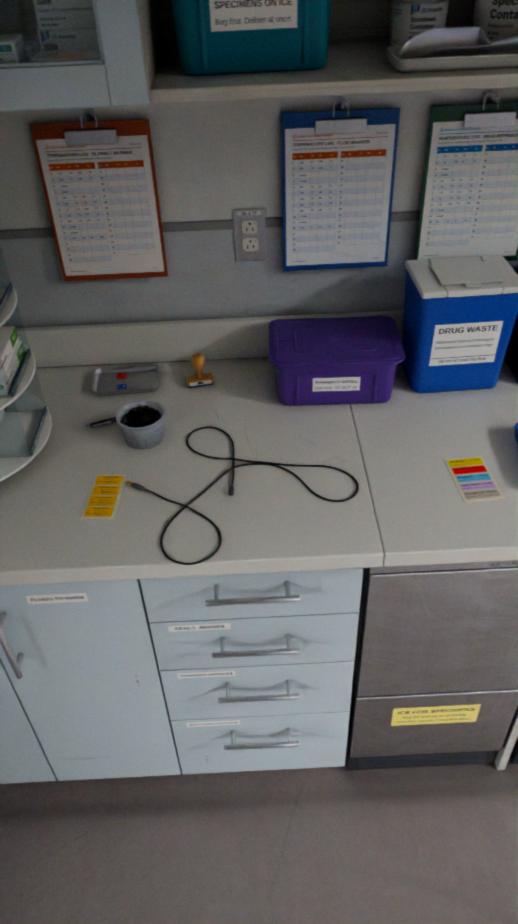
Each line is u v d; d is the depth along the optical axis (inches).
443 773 71.78
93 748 64.43
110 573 47.21
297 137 54.22
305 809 69.48
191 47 42.12
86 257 59.63
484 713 64.11
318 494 51.62
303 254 60.16
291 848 66.75
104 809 70.10
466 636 56.32
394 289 63.58
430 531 48.41
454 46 43.88
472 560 47.71
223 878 64.95
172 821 69.00
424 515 49.61
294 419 58.72
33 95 40.31
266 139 54.93
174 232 59.42
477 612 54.34
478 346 57.90
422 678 60.01
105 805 70.39
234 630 53.72
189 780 72.06
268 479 53.06
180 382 63.52
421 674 59.61
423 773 71.85
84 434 58.06
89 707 59.95
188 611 52.02
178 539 48.58
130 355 65.62
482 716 64.44
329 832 67.75
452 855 65.84
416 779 71.40
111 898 63.98
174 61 46.93
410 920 61.90
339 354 57.42
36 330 63.66
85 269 60.30
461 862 65.35
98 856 66.76
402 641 56.44
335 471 53.52
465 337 57.20
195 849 66.96
